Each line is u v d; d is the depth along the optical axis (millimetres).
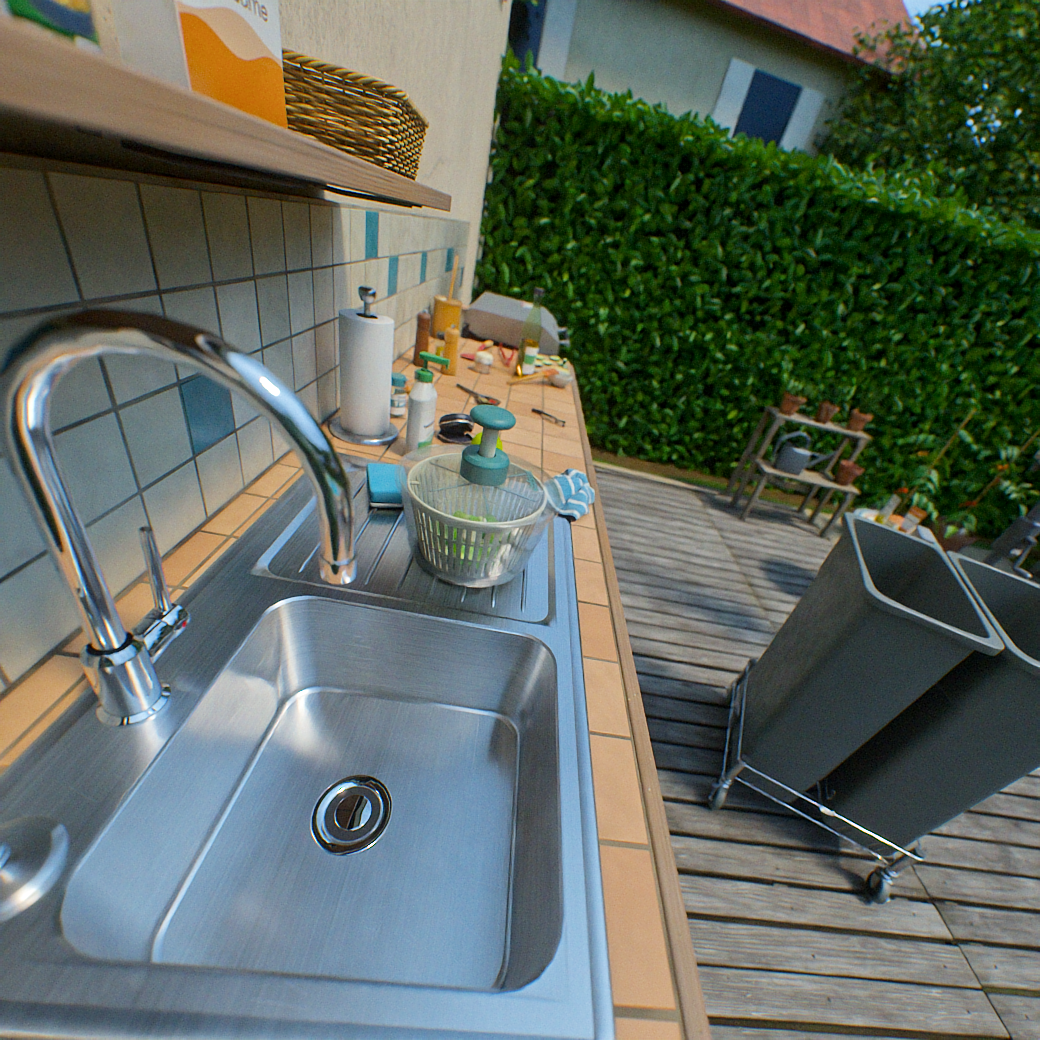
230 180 613
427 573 683
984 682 1007
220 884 463
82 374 427
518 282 3157
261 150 291
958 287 3170
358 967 438
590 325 3314
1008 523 4222
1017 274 3137
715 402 3647
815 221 2984
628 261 3077
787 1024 1073
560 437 1268
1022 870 1531
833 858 1414
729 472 3956
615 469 3422
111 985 288
